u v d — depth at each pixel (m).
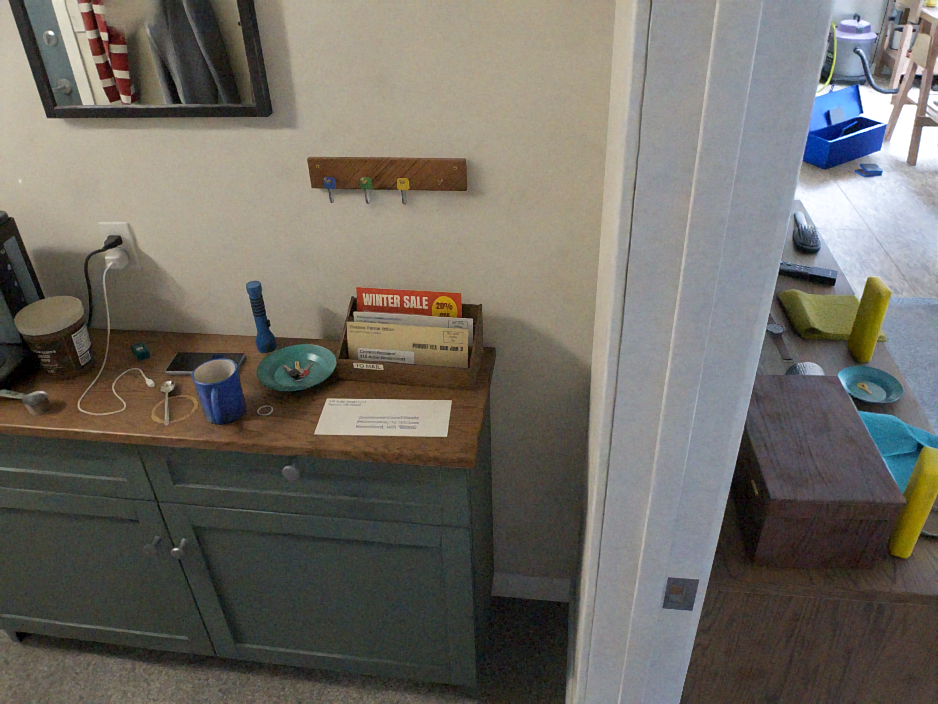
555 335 1.541
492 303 1.519
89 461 1.454
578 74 1.245
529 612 1.971
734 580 1.044
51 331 1.435
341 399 1.422
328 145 1.377
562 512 1.825
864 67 5.755
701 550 0.863
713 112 0.577
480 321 1.465
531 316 1.524
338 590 1.571
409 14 1.228
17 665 1.879
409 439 1.321
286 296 1.579
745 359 0.710
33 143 1.457
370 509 1.405
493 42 1.235
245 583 1.604
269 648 1.726
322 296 1.567
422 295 1.475
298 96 1.332
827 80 5.886
